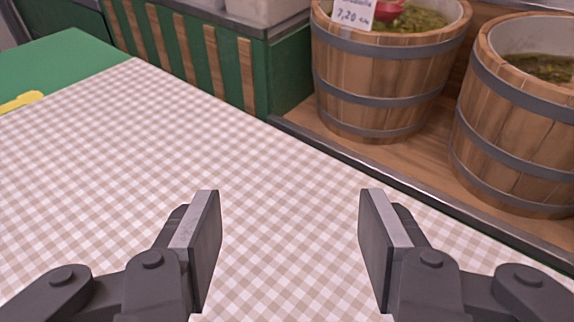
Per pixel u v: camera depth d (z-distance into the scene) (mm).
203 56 1201
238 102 1218
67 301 75
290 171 673
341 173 666
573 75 791
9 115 826
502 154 795
